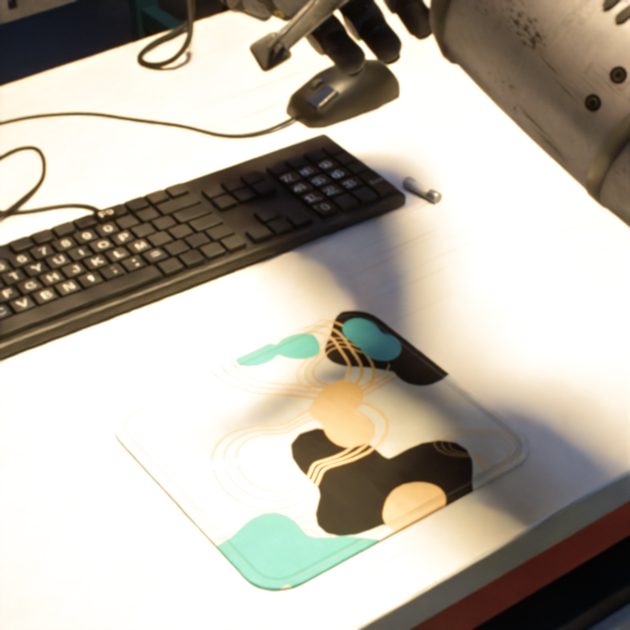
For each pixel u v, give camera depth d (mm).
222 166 1310
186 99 1412
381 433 1013
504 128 1344
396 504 957
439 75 1430
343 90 1356
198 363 1087
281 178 1253
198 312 1138
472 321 1115
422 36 1132
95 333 1122
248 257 1176
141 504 971
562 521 958
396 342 1093
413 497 962
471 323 1113
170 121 1379
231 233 1190
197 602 901
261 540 936
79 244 1188
